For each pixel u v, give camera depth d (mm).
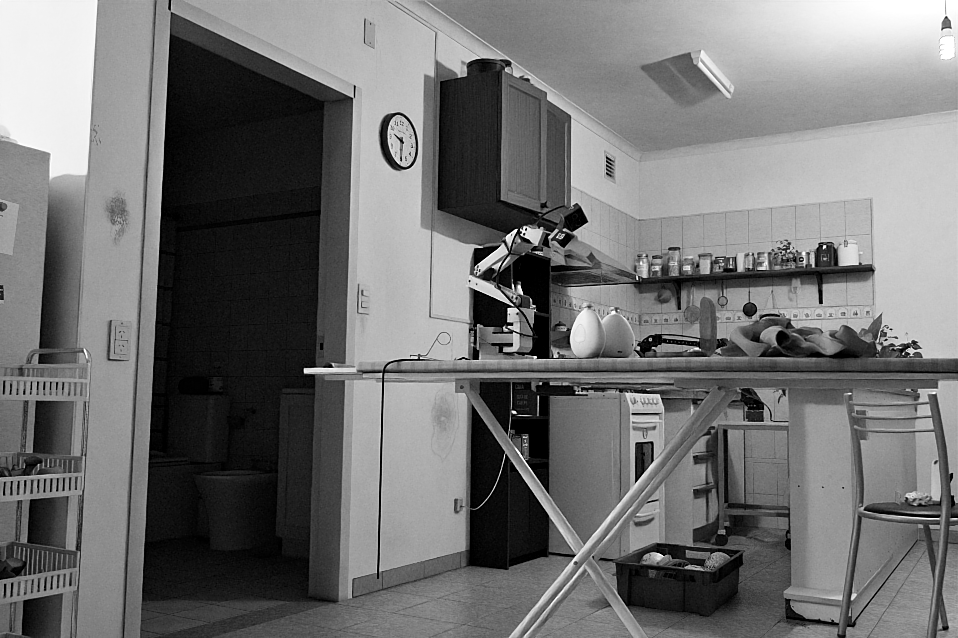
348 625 3153
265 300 5288
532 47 4630
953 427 5393
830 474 3453
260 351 5272
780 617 3378
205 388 5323
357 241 3694
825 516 3449
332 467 3588
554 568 4314
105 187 2681
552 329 5243
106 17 2704
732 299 6137
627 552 4491
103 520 2635
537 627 1775
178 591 3665
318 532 3595
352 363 3639
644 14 4219
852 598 3281
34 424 2652
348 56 3699
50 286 2671
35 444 2641
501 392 4358
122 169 2734
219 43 3159
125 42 2760
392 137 3907
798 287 5922
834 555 3420
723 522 5084
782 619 3346
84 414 2299
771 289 6010
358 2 3769
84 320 2604
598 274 4872
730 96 5140
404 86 4037
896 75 4937
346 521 3572
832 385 1484
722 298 6138
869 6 4097
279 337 5205
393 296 3910
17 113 2839
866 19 4234
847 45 4541
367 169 3782
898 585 4030
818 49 4597
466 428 4390
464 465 4362
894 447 4541
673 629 3170
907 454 5062
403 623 3194
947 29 3805
